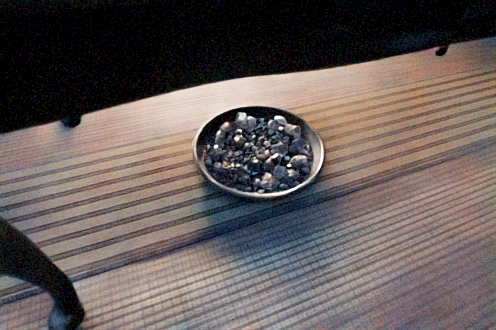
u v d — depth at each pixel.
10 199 0.959
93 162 1.084
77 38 0.294
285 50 0.379
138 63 0.336
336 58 0.418
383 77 1.576
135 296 0.771
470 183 1.079
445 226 0.948
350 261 0.857
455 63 1.719
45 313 0.733
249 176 1.017
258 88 1.460
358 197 1.019
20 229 0.886
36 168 1.055
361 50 0.428
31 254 0.521
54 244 0.858
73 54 0.302
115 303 0.757
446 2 0.432
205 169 1.031
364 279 0.822
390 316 0.756
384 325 0.741
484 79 1.596
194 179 1.046
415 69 1.650
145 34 0.317
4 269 0.482
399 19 0.420
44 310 0.738
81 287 0.781
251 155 1.086
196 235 0.896
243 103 1.371
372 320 0.748
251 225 0.931
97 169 1.062
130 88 0.353
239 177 0.972
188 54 0.348
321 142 1.082
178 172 1.065
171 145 1.159
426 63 1.704
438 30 0.465
